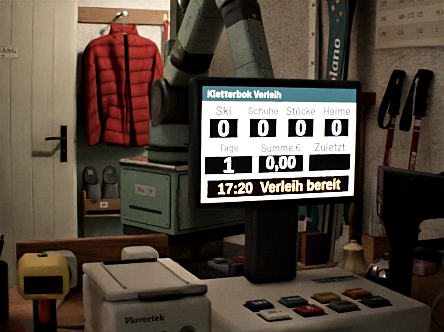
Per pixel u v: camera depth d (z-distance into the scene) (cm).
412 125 203.4
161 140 172.1
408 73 204.4
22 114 432.1
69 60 438.0
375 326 108.2
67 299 132.0
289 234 127.7
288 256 128.1
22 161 434.6
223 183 120.6
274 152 123.7
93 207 454.2
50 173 440.6
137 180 174.4
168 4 472.9
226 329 103.7
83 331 114.4
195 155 118.5
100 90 440.9
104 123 448.3
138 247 140.9
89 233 466.7
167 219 167.6
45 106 436.0
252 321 105.2
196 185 119.0
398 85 203.5
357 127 129.5
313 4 248.5
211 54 166.9
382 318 108.6
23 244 133.5
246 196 122.4
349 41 218.6
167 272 106.6
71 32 436.8
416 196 125.6
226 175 120.7
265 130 122.6
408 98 195.3
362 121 225.1
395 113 203.8
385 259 146.7
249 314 108.6
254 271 125.9
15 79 428.8
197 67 167.6
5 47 424.9
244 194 122.2
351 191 130.2
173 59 168.4
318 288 123.4
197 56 165.7
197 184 119.0
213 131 119.1
